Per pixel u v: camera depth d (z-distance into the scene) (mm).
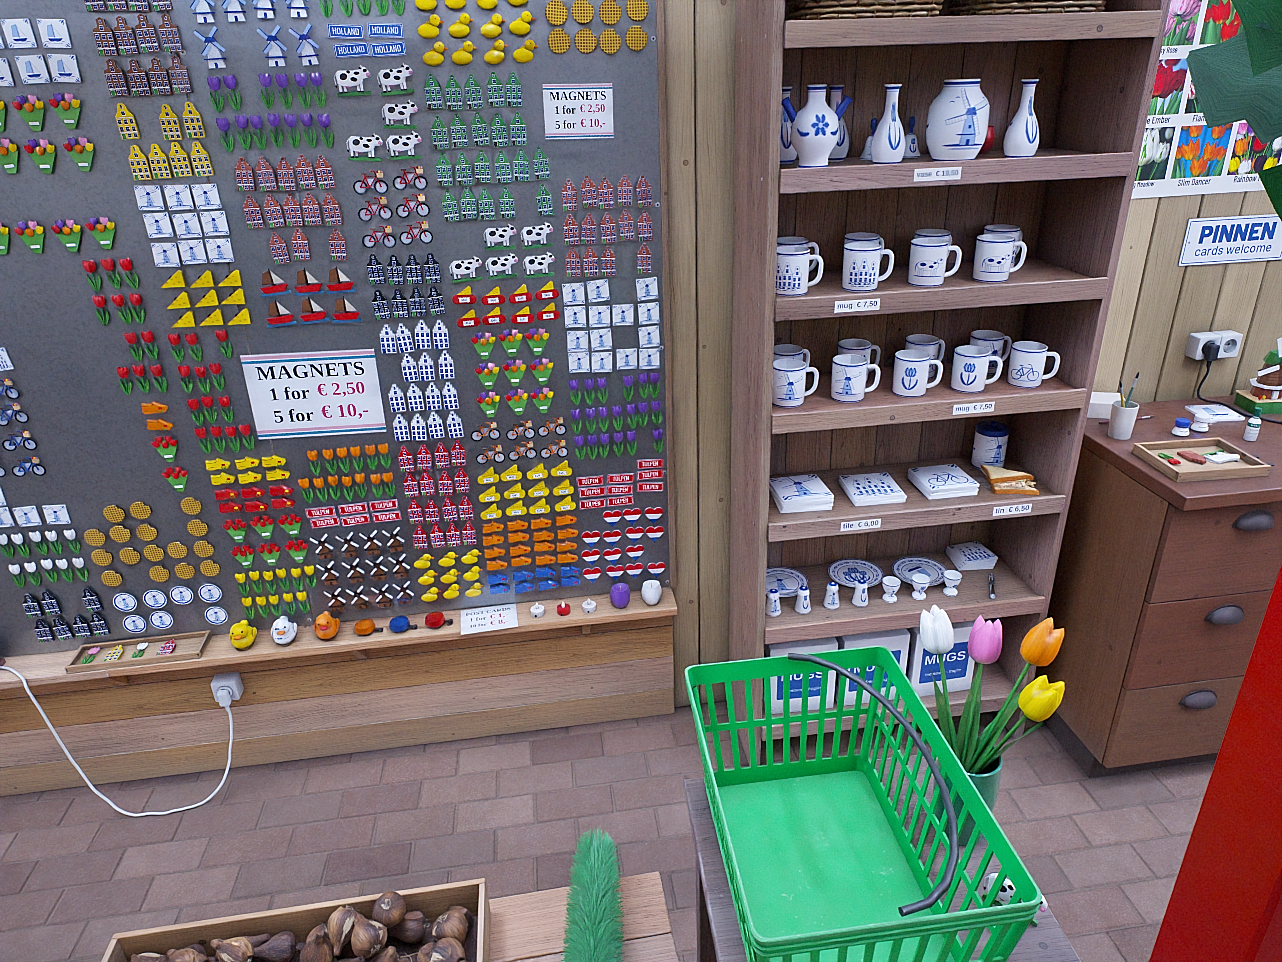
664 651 2498
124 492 2072
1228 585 2017
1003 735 2476
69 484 2044
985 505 2088
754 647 2198
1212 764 2351
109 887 2098
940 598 2274
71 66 1687
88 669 2145
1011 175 1752
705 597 2469
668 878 2073
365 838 2209
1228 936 814
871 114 1947
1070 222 1998
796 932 1057
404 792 2348
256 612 2261
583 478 2229
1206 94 516
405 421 2094
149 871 2138
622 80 1847
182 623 2243
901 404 1940
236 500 2122
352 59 1757
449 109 1814
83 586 2159
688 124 1920
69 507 2068
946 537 2475
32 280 1845
